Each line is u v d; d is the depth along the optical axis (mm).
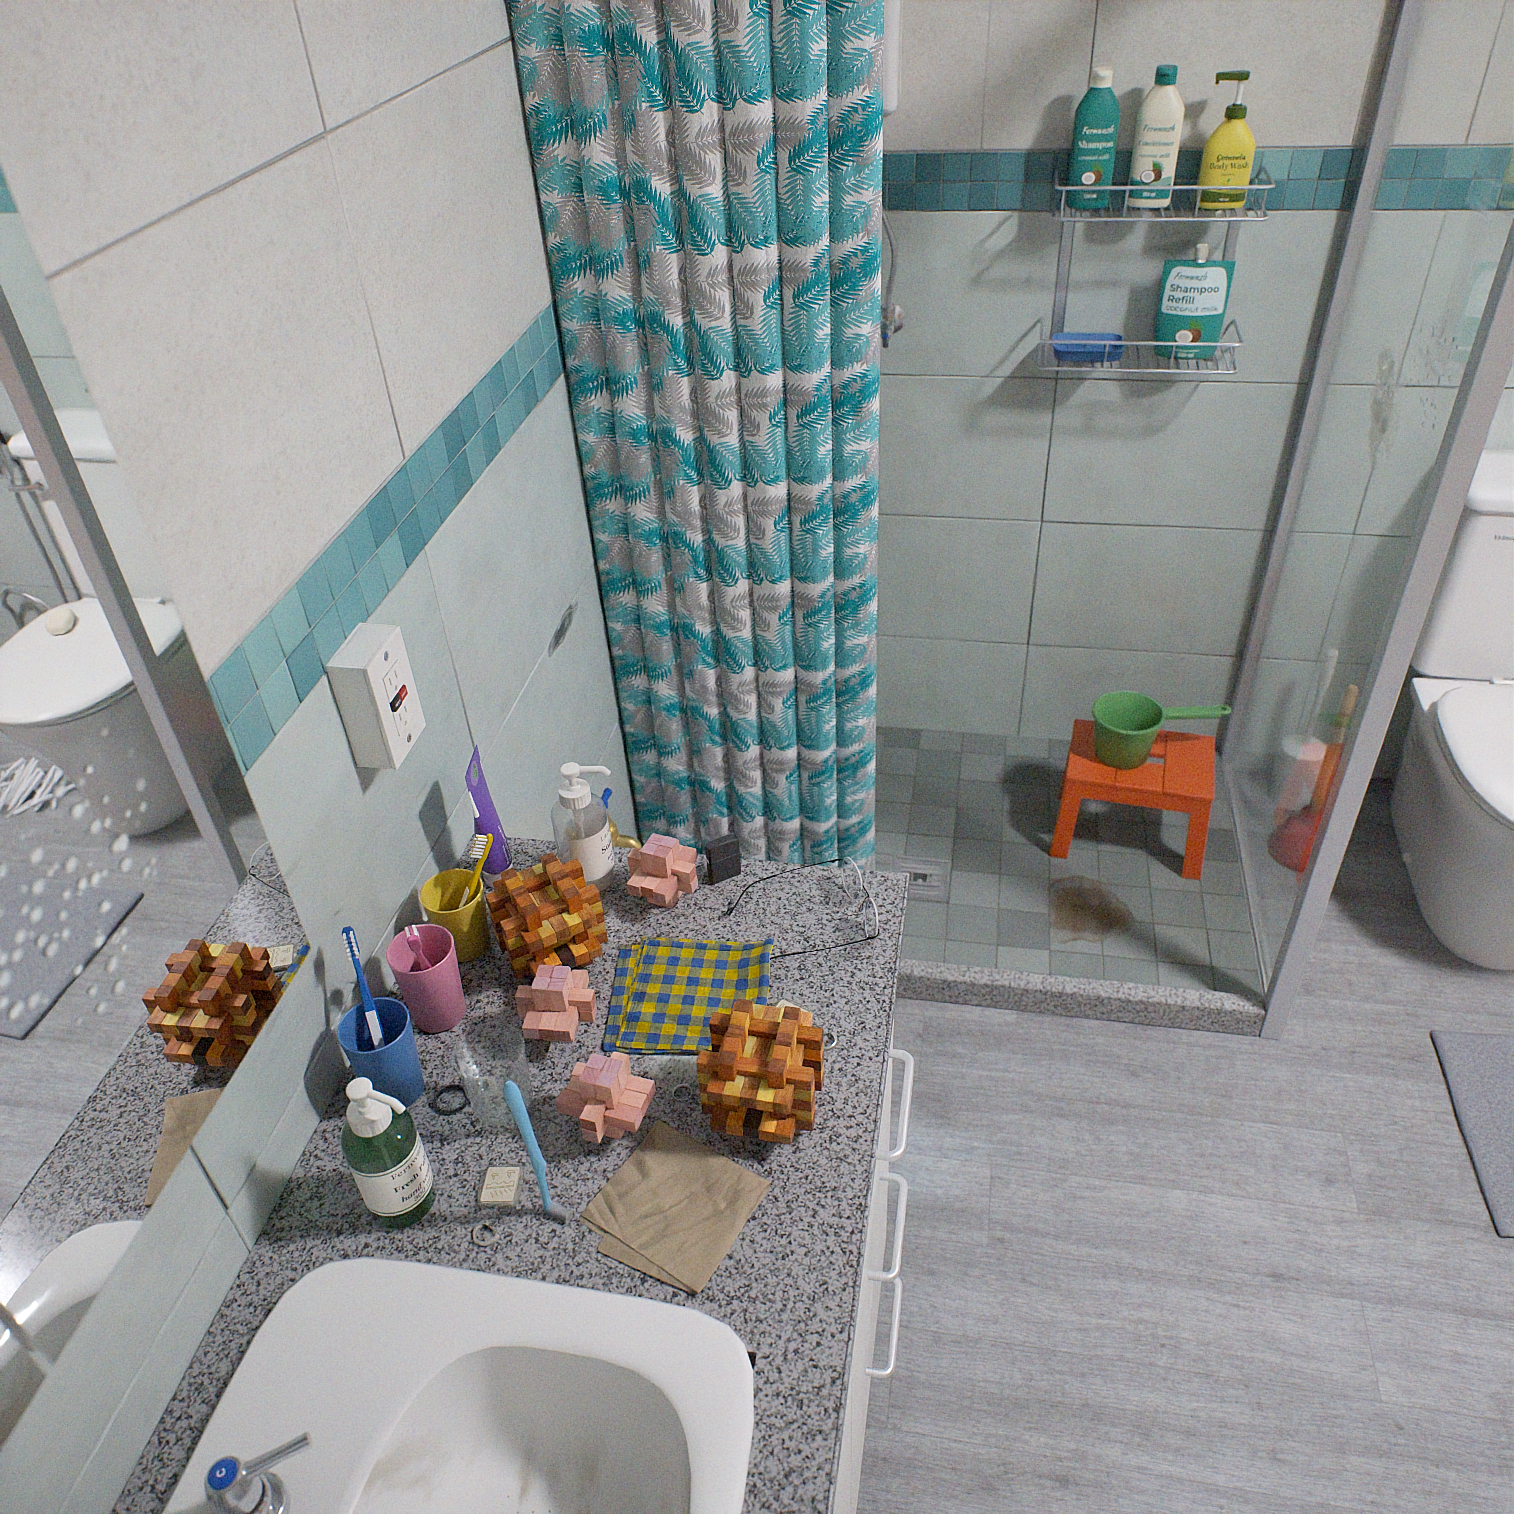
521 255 1507
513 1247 1067
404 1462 961
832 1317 1005
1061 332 2292
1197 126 2047
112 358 827
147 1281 940
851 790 2071
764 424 1655
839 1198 1088
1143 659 2696
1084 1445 1712
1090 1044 2244
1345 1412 1728
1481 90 1944
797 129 1416
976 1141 2098
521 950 1267
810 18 1342
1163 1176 2029
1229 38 1963
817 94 1391
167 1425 964
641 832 2255
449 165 1297
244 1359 986
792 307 1554
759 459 1691
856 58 1367
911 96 2098
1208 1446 1703
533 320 1568
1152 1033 2256
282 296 1016
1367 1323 1824
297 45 1010
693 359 1632
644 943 1335
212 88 908
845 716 1970
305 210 1039
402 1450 956
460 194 1328
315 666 1111
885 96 2029
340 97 1079
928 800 2721
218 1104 1015
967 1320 1858
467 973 1319
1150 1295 1874
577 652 1836
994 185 2160
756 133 1424
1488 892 2221
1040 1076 2195
